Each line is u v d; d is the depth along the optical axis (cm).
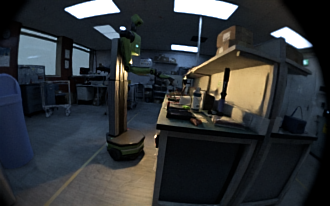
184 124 59.2
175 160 71.2
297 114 227.6
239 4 139.2
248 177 59.3
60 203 71.8
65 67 379.6
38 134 168.1
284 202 71.8
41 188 78.4
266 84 52.9
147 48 523.6
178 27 285.9
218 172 70.4
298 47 173.4
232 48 45.7
